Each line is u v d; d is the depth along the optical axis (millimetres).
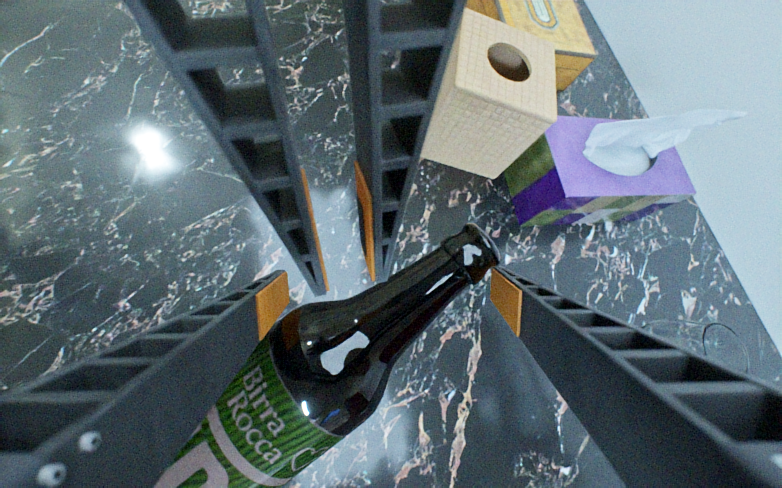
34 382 69
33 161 368
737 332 558
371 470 356
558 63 575
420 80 76
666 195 479
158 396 74
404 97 76
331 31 540
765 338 570
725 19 557
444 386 405
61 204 361
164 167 402
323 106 489
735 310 573
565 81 619
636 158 502
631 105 685
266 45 58
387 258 109
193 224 390
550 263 504
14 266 333
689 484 55
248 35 62
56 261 344
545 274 495
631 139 434
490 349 435
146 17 51
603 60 710
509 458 397
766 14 515
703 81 597
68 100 398
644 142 435
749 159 560
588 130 475
